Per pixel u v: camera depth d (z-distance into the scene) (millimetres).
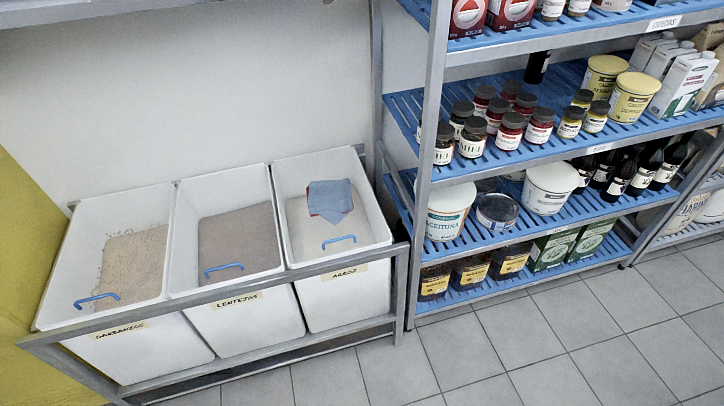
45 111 1149
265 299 1220
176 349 1284
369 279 1306
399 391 1588
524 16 838
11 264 1110
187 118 1286
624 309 1802
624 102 1172
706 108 1256
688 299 1825
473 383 1599
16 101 1109
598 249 1859
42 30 1007
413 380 1617
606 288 1883
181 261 1245
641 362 1631
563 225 1464
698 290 1856
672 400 1525
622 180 1433
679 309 1791
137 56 1112
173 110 1254
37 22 734
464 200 1297
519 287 1754
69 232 1264
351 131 1508
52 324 1031
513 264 1654
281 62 1240
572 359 1651
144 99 1204
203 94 1244
